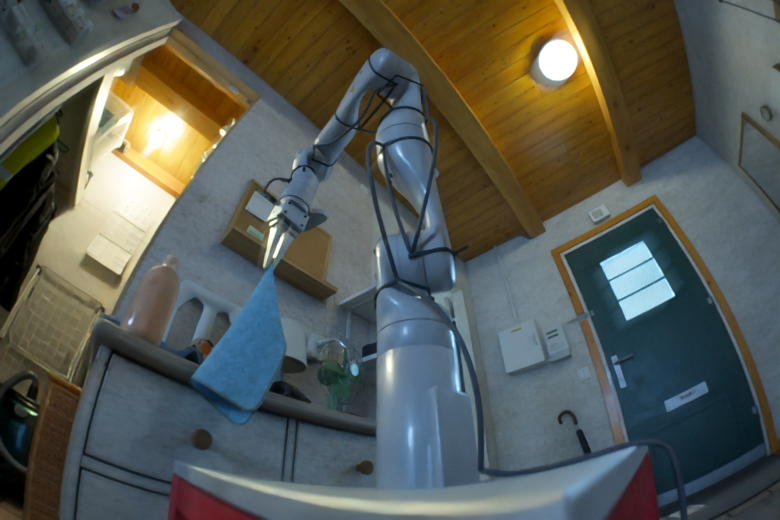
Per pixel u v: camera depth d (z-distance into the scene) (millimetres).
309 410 547
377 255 402
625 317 1719
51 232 1206
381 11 1304
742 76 843
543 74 1612
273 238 590
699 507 617
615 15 1242
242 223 1104
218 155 1146
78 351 1089
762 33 481
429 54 1581
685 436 1058
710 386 1086
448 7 1363
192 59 1318
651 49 1347
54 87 556
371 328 1453
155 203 1989
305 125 1816
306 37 1477
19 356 797
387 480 230
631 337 1630
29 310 947
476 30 1457
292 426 525
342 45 1530
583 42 1342
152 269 456
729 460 755
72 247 1321
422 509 60
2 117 339
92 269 1407
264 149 1405
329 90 1741
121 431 286
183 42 1239
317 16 1387
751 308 1050
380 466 247
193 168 2097
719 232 1404
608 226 2112
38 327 965
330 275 1398
